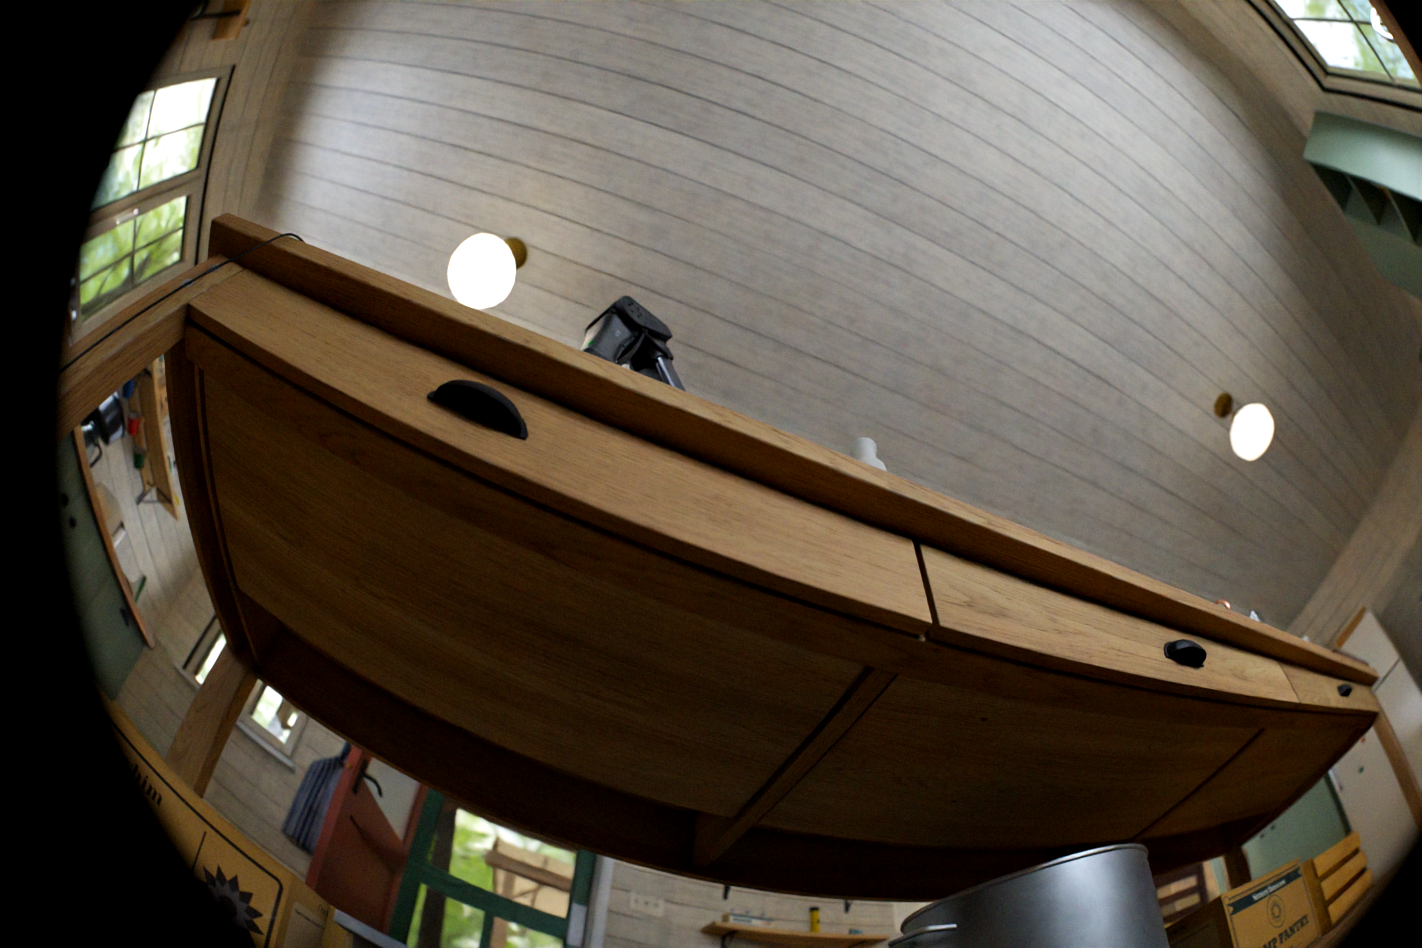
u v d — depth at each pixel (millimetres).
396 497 494
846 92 1835
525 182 1946
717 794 711
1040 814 788
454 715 656
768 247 2097
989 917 520
